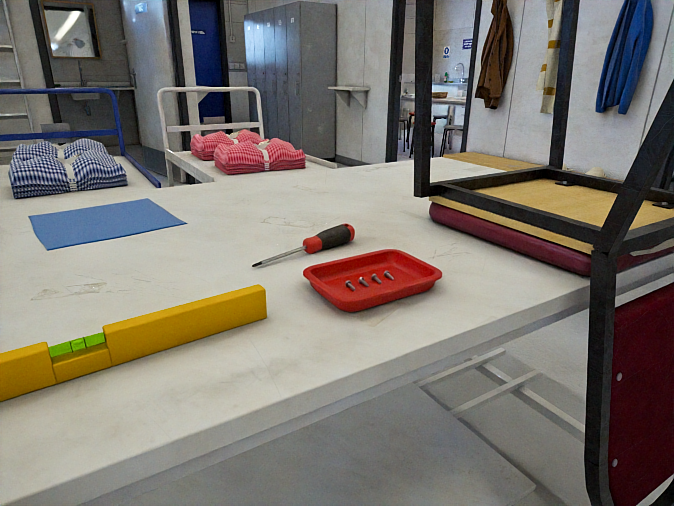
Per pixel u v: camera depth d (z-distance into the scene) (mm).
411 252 770
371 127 5126
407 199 1091
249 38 6313
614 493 703
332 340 516
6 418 396
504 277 679
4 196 1661
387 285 639
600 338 622
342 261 667
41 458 356
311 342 512
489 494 1001
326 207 1021
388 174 1356
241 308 535
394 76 4668
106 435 379
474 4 8240
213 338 518
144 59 4694
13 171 1614
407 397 1297
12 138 2193
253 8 7174
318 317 564
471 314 574
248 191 1150
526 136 3483
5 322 546
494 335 572
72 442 372
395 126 4871
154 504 971
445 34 8926
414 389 1330
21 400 418
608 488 683
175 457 381
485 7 3585
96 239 811
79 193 1710
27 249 767
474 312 579
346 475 1045
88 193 1711
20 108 3740
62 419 396
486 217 807
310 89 5410
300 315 568
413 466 1070
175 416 401
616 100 2778
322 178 1297
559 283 662
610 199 891
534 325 644
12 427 387
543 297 620
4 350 492
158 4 4170
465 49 8582
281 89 5763
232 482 1024
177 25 4133
